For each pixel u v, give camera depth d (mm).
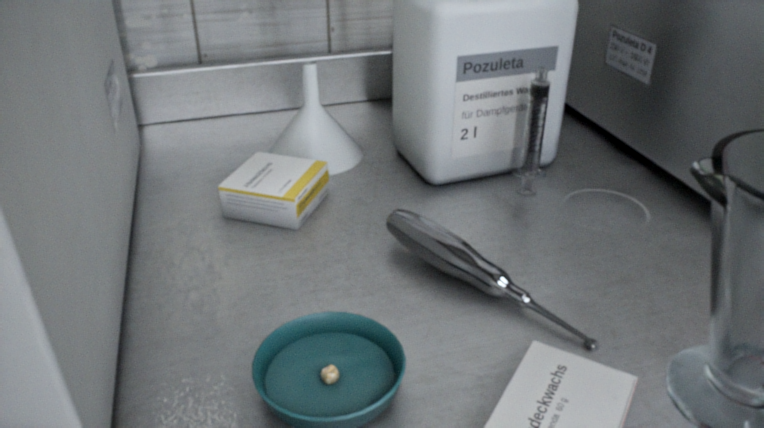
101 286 353
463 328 406
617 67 616
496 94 539
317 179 532
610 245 490
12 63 246
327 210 537
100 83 445
